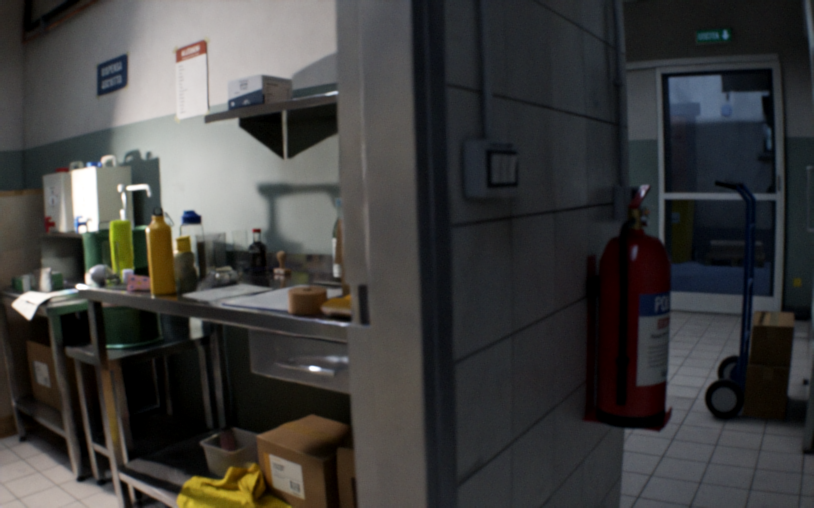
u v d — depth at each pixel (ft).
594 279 4.610
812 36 7.778
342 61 2.922
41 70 10.668
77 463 7.765
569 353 4.401
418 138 2.714
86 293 6.339
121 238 6.528
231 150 7.723
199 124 8.026
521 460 3.799
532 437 3.923
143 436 7.940
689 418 9.679
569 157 4.260
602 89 4.859
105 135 9.405
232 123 6.865
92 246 7.222
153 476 6.611
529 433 3.879
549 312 4.051
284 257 6.857
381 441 2.992
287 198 7.271
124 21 8.865
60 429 7.873
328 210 6.947
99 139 9.524
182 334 8.156
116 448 6.693
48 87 10.515
